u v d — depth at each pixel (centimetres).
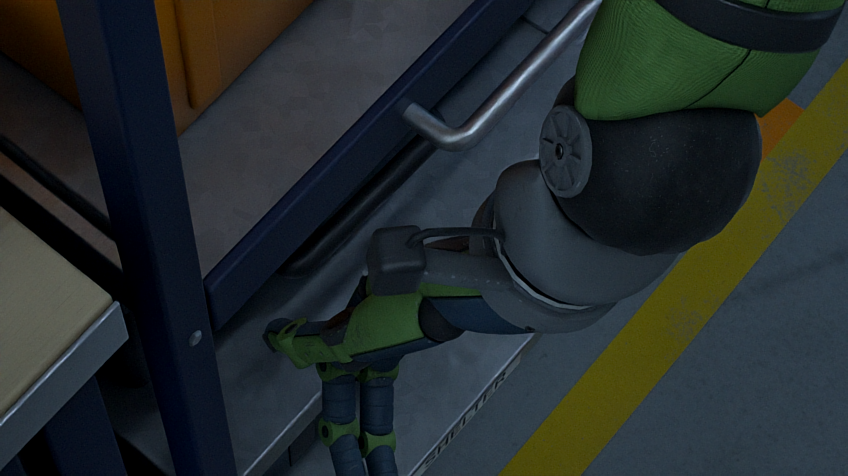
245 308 134.7
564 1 146.4
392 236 68.7
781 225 191.5
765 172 194.4
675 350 185.0
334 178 107.8
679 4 61.3
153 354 106.8
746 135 66.9
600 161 66.2
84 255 108.1
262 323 134.1
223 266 103.5
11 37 107.6
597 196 66.7
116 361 127.5
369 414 89.9
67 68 105.1
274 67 110.9
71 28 78.3
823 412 182.2
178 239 94.9
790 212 192.2
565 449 180.1
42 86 110.1
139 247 93.8
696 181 65.8
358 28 112.2
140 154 85.6
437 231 68.4
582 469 179.2
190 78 104.1
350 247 137.0
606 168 66.1
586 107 66.1
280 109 109.6
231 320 134.2
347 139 107.3
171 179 90.0
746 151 66.9
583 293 72.1
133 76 80.6
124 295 108.4
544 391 182.9
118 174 87.8
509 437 180.7
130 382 130.2
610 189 66.3
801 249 190.4
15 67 110.7
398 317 80.0
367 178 139.6
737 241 190.6
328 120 109.3
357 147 107.8
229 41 106.1
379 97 108.8
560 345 185.2
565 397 182.6
